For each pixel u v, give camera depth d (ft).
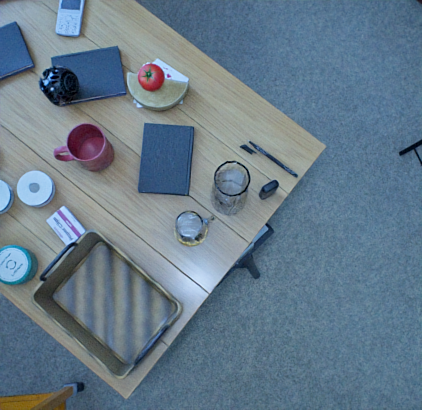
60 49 4.046
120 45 4.050
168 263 3.813
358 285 6.228
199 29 6.687
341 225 6.330
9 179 3.902
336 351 6.121
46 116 3.971
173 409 6.031
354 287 6.225
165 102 3.880
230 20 6.704
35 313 3.763
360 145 6.470
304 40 6.665
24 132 3.953
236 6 6.731
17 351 6.125
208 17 6.710
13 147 3.937
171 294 3.781
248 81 6.588
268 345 6.131
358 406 6.033
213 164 3.917
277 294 6.214
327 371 6.089
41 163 3.919
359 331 6.153
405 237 6.308
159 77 3.752
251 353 6.119
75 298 3.755
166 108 3.920
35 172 3.829
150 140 3.882
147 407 6.034
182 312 3.763
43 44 4.052
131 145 3.938
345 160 6.443
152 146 3.876
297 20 6.703
